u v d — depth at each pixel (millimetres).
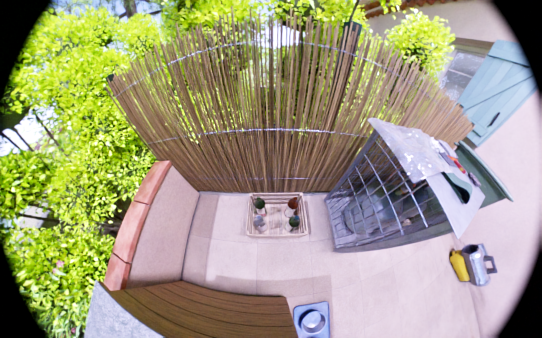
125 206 733
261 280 592
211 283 548
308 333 308
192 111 413
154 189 480
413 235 187
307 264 654
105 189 349
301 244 749
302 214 756
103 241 275
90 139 235
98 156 320
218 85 341
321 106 412
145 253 339
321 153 647
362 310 365
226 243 747
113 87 200
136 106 315
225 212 904
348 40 195
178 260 570
